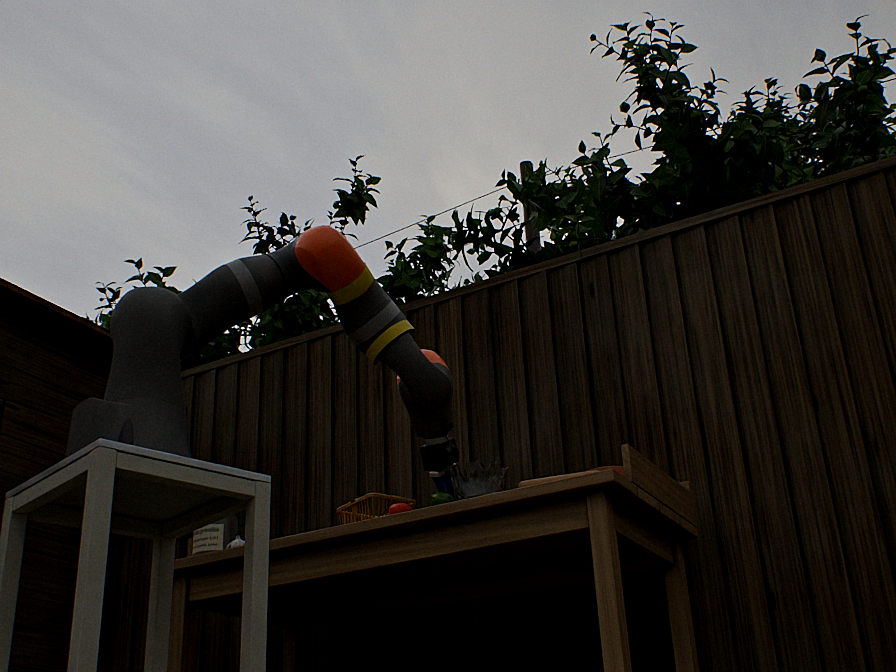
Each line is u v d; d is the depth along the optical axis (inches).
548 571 110.68
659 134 221.99
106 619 146.15
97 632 73.02
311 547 103.05
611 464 118.73
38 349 145.90
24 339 144.18
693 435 115.17
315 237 96.65
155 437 85.97
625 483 91.19
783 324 114.84
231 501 88.44
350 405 139.09
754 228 120.65
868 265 112.95
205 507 91.14
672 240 125.33
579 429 122.14
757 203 121.06
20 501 85.68
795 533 106.30
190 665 106.35
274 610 120.72
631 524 95.77
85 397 151.24
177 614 107.69
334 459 137.61
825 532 105.12
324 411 140.83
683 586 103.23
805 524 106.51
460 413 130.51
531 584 111.07
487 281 135.41
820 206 117.81
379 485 132.42
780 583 105.57
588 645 112.76
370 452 135.06
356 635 126.27
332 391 141.71
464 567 113.26
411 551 97.83
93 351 154.81
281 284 97.64
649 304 123.79
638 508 96.56
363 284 98.06
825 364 111.20
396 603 117.95
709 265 121.41
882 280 111.55
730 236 121.58
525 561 112.21
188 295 96.08
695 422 115.53
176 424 88.34
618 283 126.63
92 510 75.85
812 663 101.36
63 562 140.66
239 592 105.66
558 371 126.40
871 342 109.58
